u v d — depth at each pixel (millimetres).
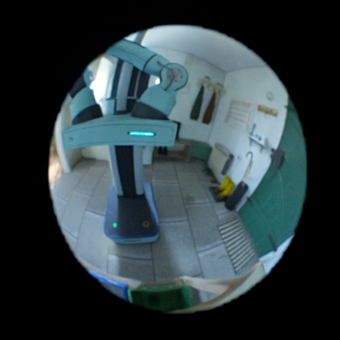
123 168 600
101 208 757
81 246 290
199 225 964
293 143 350
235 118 1267
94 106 191
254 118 913
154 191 1235
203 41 506
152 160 1855
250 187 1027
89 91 141
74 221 417
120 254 490
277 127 553
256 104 811
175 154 2110
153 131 271
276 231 446
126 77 240
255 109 855
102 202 819
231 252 676
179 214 1042
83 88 113
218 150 1701
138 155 595
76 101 111
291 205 339
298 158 291
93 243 417
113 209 600
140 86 361
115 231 470
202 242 792
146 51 144
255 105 829
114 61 709
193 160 2307
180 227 906
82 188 793
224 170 1512
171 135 300
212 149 1997
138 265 475
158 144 303
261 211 768
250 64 518
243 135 1178
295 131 282
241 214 1121
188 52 944
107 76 832
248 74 723
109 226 476
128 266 431
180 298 230
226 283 117
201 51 814
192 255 664
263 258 427
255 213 857
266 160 783
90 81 124
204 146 1939
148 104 262
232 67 937
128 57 139
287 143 446
